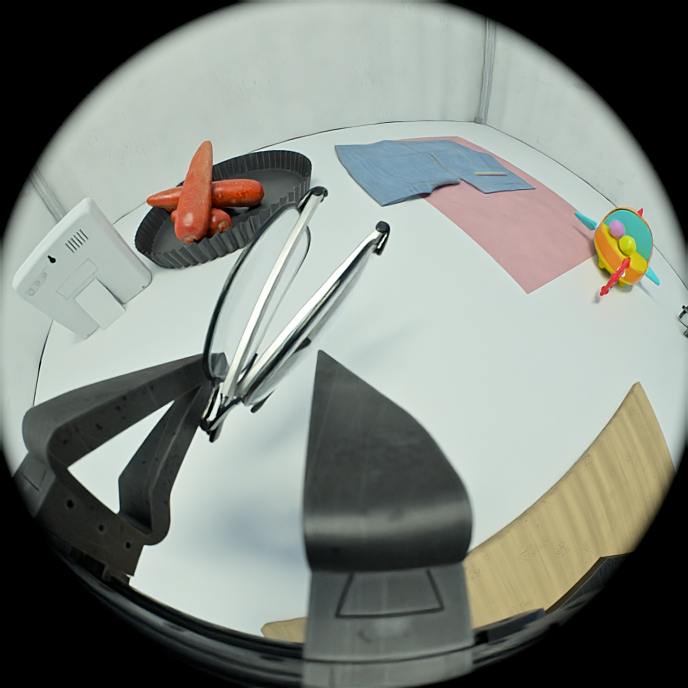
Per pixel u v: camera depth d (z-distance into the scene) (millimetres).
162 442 67
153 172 387
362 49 319
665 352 151
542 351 178
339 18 237
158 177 403
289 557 126
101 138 250
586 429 140
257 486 151
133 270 231
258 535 134
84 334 229
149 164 367
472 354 184
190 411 78
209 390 90
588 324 185
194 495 148
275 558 126
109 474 153
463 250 240
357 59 341
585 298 200
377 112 481
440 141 411
